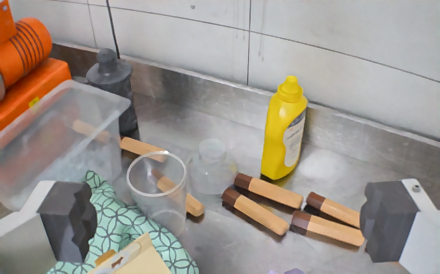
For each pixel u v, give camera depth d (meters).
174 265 0.511
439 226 0.079
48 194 0.094
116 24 0.814
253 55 0.711
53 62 0.839
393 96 0.628
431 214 0.083
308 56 0.660
